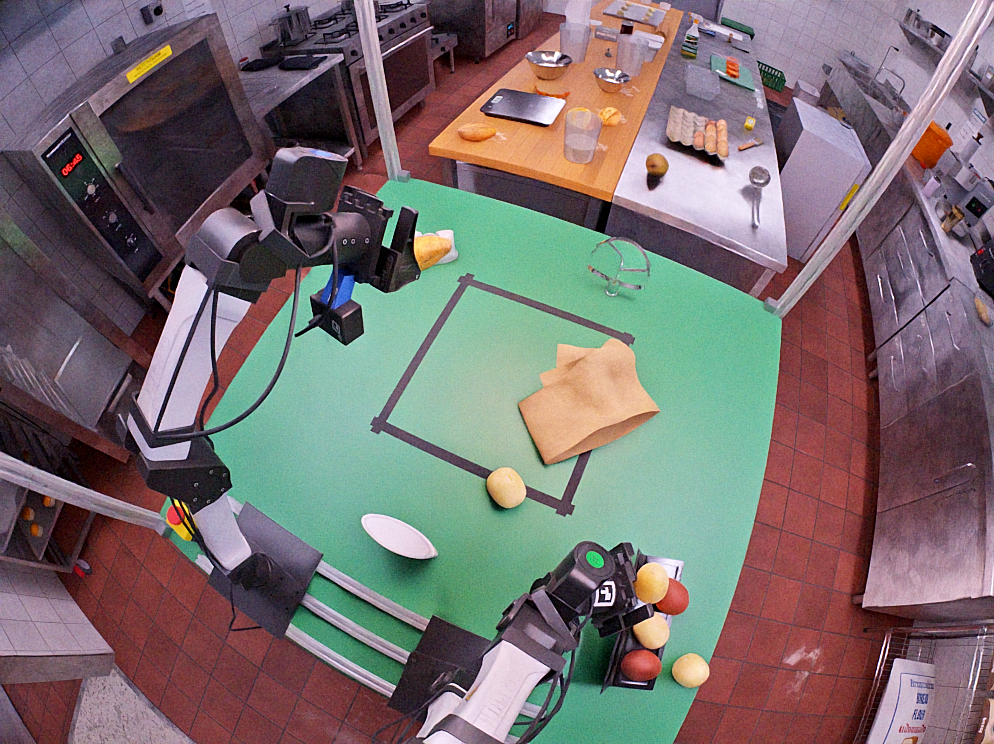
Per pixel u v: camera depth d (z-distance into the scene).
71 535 1.372
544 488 0.757
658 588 0.591
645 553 0.700
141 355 1.431
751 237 1.113
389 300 0.938
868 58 2.730
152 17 1.075
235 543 0.501
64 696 0.935
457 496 0.749
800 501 1.569
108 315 1.731
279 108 2.288
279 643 1.302
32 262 0.782
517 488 0.708
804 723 1.086
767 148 1.380
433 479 0.763
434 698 0.430
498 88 1.472
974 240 1.325
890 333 1.650
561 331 0.905
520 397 0.837
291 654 1.286
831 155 1.546
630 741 0.535
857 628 1.260
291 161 0.310
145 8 1.019
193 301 0.296
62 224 1.141
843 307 2.078
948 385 1.115
